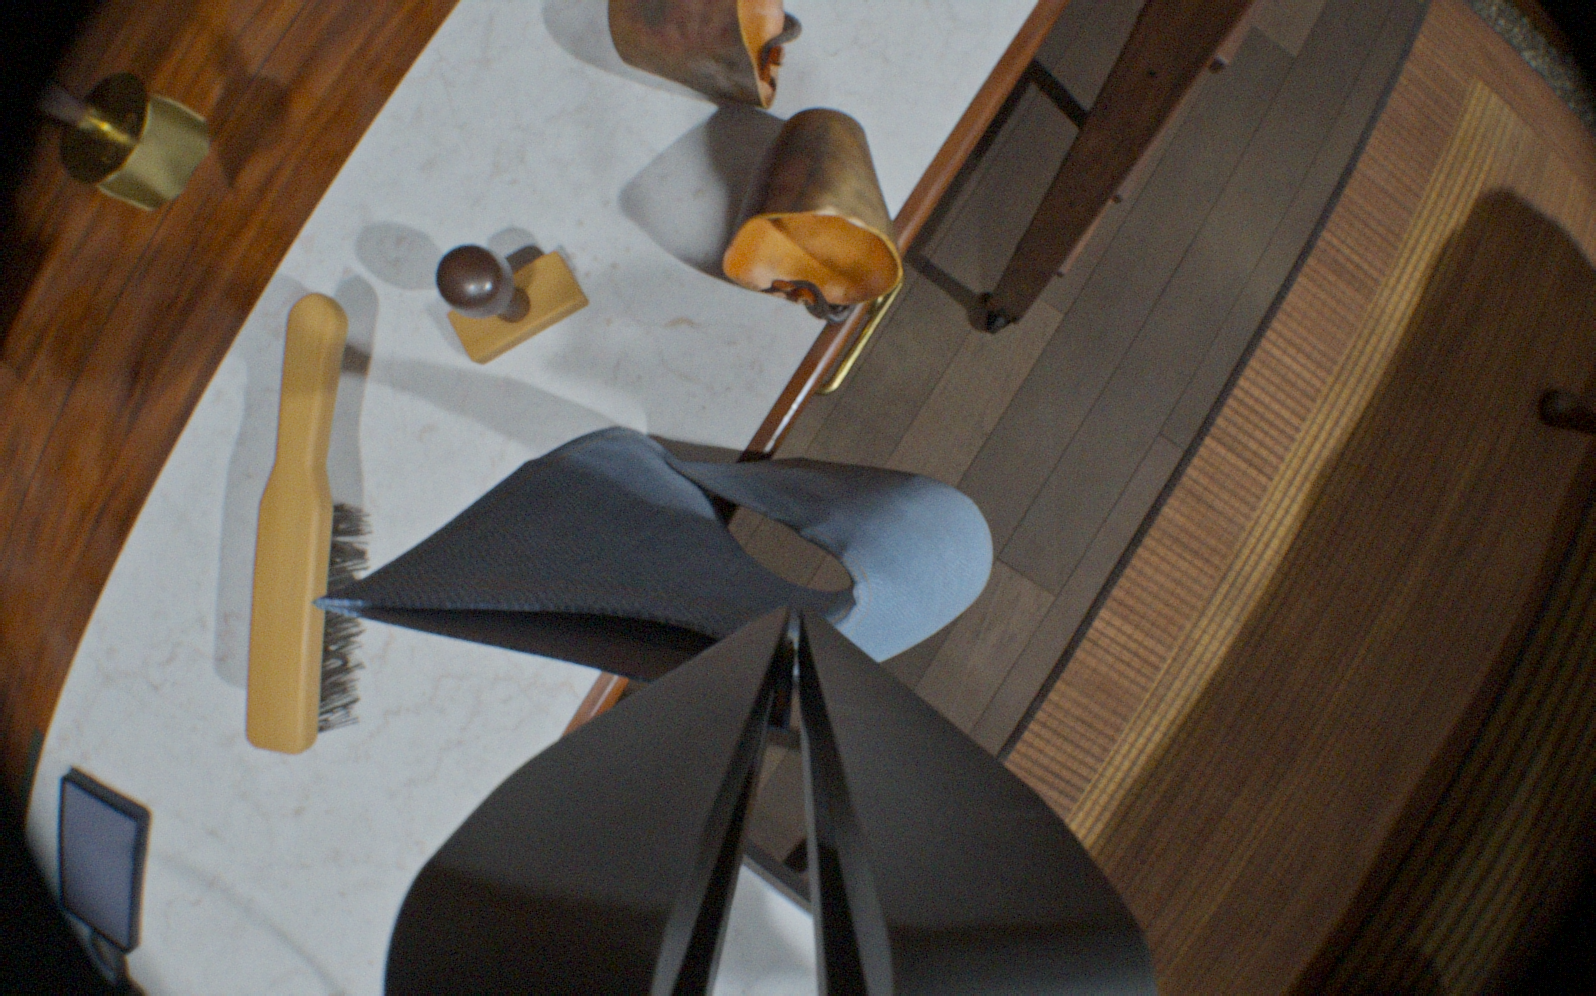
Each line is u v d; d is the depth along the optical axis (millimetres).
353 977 366
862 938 61
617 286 372
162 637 362
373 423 367
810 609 121
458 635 149
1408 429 1315
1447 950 1319
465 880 52
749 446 375
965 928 52
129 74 245
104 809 349
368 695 367
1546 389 1329
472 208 369
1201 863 1300
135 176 286
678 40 319
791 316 375
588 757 71
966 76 378
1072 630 1295
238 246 365
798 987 429
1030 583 1292
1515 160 1327
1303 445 1306
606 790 66
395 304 367
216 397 363
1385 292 1313
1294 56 1312
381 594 159
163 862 362
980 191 1288
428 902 50
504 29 369
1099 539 1297
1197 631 1298
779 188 304
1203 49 494
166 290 363
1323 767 1309
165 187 304
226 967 363
